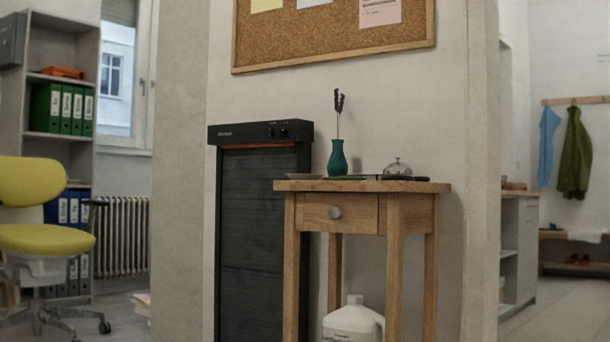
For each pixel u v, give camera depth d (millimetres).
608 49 5144
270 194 1944
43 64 3737
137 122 4550
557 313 3605
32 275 2686
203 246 2224
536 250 3930
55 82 3608
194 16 2417
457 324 1614
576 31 5332
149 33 4672
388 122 1778
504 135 5094
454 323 1619
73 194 3621
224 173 2073
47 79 3504
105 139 4304
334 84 1902
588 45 5260
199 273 2326
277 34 2039
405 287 1717
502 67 5127
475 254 1580
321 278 1897
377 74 1808
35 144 3692
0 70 3482
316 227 1570
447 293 1638
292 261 1606
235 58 2148
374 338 1556
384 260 1764
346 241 1847
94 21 4217
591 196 5198
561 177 5251
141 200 4317
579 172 5129
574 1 5346
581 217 5244
